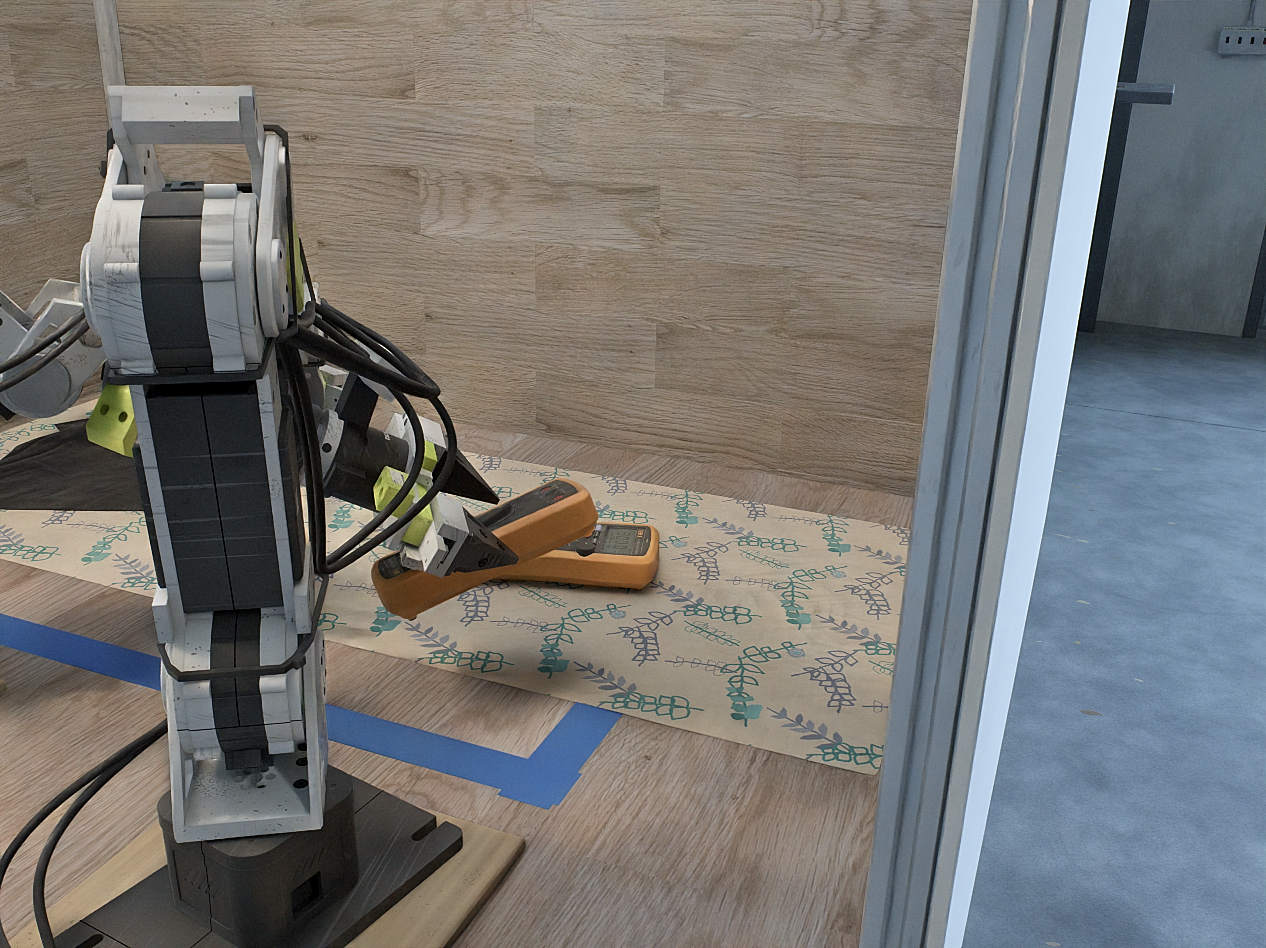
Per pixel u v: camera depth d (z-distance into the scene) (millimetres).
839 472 1334
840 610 1055
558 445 1446
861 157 1209
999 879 1827
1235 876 1841
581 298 1388
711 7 1217
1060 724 2237
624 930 681
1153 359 4713
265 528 590
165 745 843
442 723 876
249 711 606
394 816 743
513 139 1354
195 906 650
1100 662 2458
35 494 1265
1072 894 1798
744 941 675
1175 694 2344
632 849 748
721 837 760
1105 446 3724
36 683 916
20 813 768
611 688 925
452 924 669
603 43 1275
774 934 680
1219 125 4863
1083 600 2722
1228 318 5088
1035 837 1923
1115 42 665
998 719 594
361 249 1486
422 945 653
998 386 299
